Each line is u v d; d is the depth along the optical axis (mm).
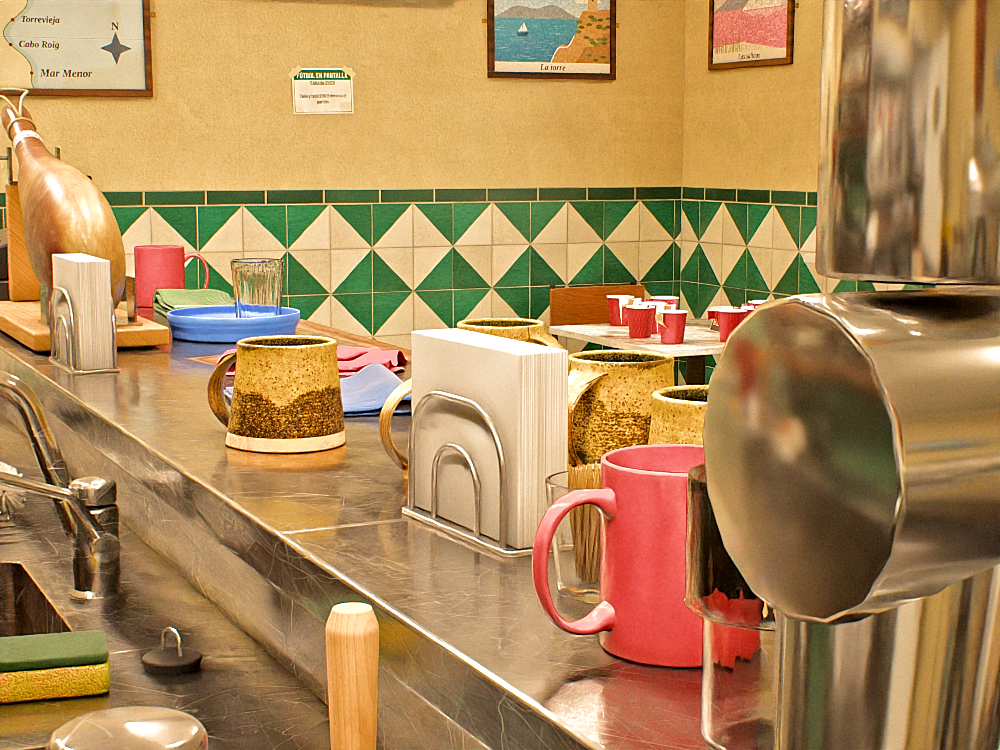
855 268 132
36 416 1393
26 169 2223
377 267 5397
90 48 4880
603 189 5746
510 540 1005
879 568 124
